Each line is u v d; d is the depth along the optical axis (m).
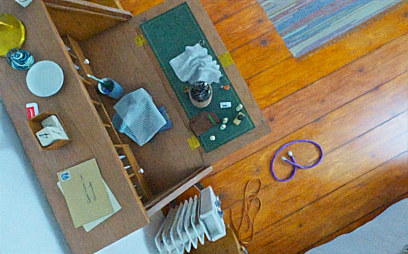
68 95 0.565
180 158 0.827
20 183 0.525
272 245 1.524
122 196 0.542
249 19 1.665
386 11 1.660
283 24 1.653
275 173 1.566
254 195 1.554
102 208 0.535
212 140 0.831
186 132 0.835
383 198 1.544
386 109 1.597
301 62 1.633
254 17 1.665
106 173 0.547
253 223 1.531
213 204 1.036
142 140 0.823
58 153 0.553
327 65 1.629
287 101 1.609
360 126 1.588
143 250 0.921
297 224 1.535
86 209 0.535
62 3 0.673
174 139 0.833
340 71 1.624
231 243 1.208
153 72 0.856
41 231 0.514
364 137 1.581
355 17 1.652
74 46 0.806
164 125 0.820
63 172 0.544
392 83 1.612
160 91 0.849
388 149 1.572
